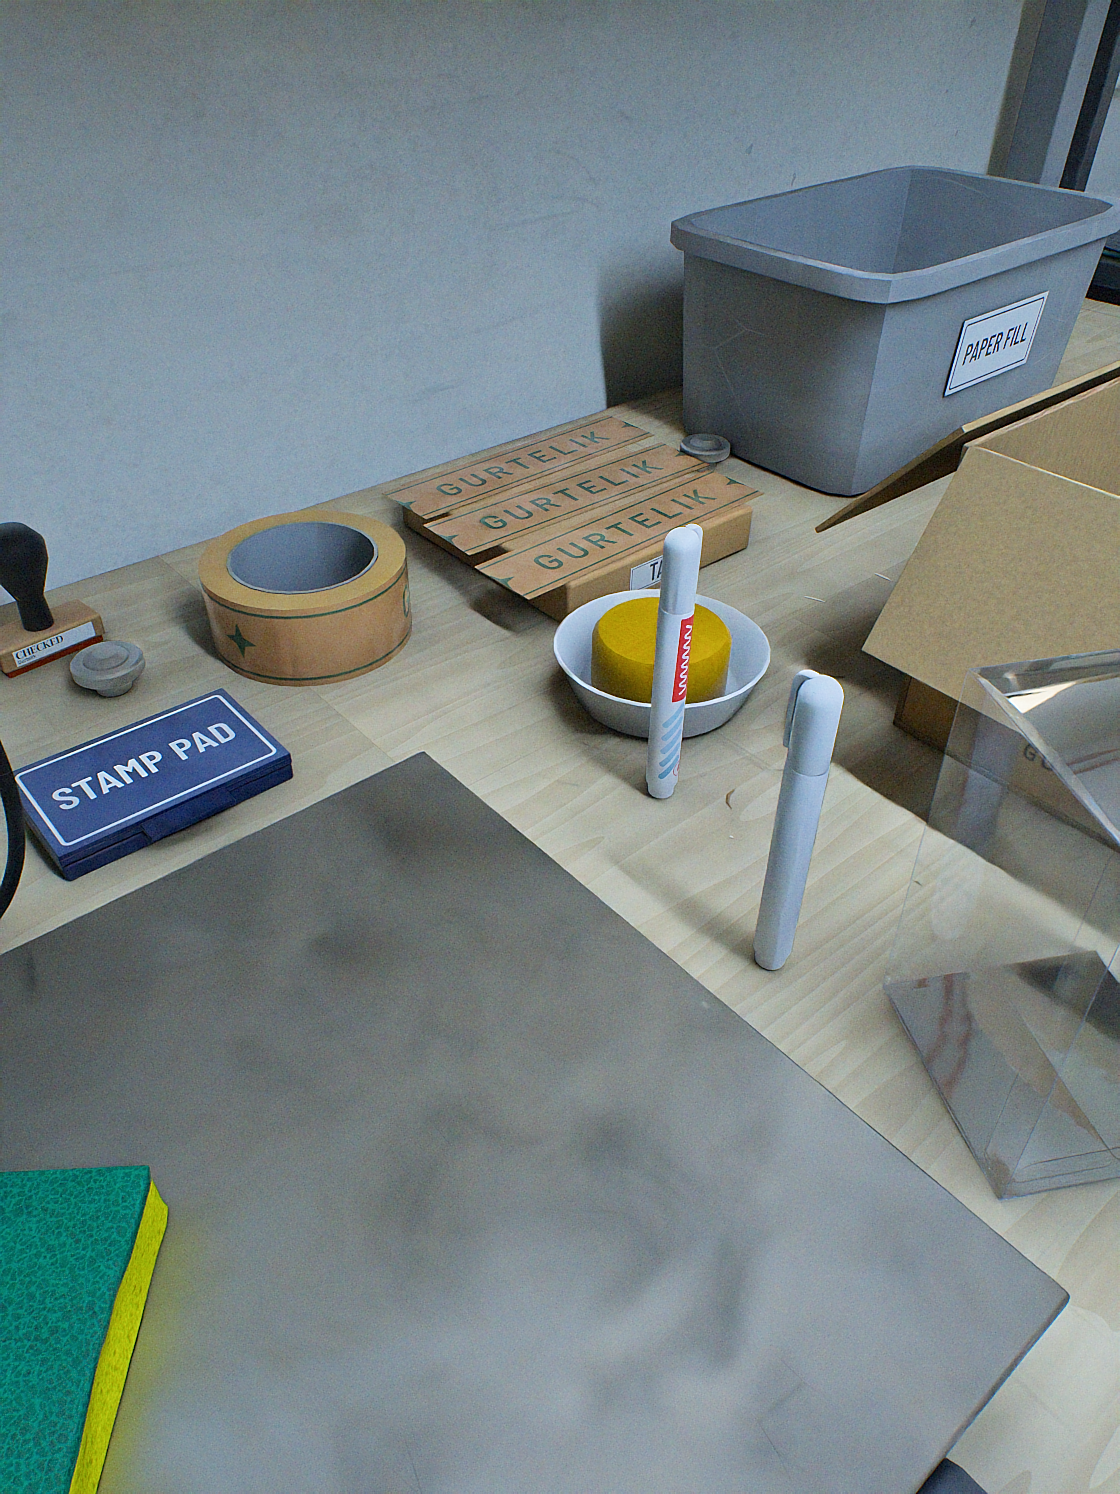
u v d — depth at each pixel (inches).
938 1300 11.37
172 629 24.76
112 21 22.14
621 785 20.54
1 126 21.78
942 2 37.17
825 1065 15.71
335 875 16.13
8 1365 10.01
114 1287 10.56
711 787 20.50
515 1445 10.32
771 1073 13.48
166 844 19.26
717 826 19.65
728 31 32.00
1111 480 22.54
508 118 28.75
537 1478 10.12
